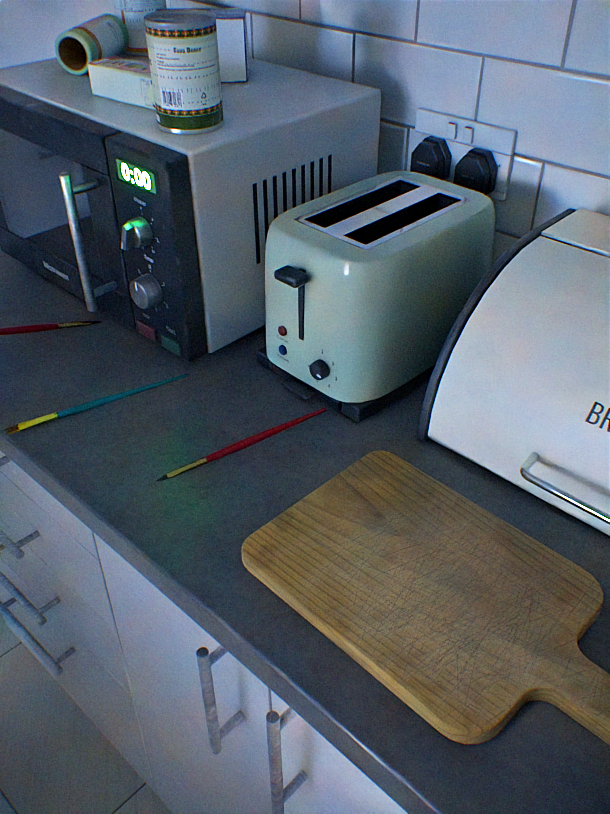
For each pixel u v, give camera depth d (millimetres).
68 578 1069
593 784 531
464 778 534
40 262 1088
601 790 528
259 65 1066
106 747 1508
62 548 1022
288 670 602
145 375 928
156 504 751
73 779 1460
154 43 786
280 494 760
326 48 1069
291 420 821
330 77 1086
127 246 847
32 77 1020
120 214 878
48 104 930
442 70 958
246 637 627
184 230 828
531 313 743
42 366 945
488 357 753
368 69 1034
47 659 1213
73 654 1255
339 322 786
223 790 995
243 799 951
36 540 1098
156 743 1132
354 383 824
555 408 711
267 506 747
